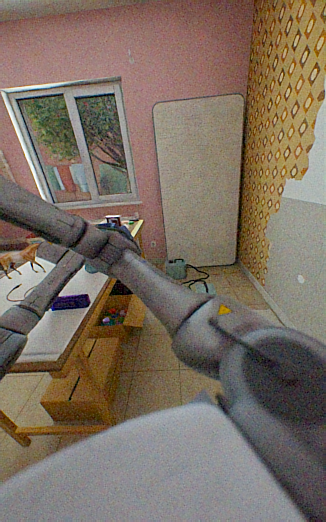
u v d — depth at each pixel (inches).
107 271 15.52
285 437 4.71
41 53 65.92
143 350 52.31
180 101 68.16
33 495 3.56
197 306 9.21
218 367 7.63
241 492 3.39
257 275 73.48
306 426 4.78
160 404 39.58
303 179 44.12
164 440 4.14
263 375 5.82
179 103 68.42
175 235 88.66
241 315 8.15
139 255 15.29
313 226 42.13
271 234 60.56
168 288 10.72
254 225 72.64
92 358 42.52
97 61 66.74
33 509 3.40
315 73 38.26
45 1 56.90
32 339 19.79
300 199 45.68
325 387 5.20
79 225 13.41
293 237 49.51
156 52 65.52
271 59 53.02
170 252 92.17
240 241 89.45
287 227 51.77
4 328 15.47
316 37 37.33
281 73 49.09
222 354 7.25
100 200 91.83
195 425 4.34
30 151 82.99
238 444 4.03
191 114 69.71
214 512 3.21
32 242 80.70
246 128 72.98
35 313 17.80
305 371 5.59
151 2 60.14
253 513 3.17
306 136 42.07
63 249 23.38
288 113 47.56
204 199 81.77
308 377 5.46
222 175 77.94
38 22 62.44
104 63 66.97
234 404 5.80
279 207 54.80
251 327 7.68
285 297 55.42
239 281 80.52
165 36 63.67
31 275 34.29
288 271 52.91
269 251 62.71
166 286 10.89
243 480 3.52
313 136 40.06
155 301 10.71
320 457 4.52
